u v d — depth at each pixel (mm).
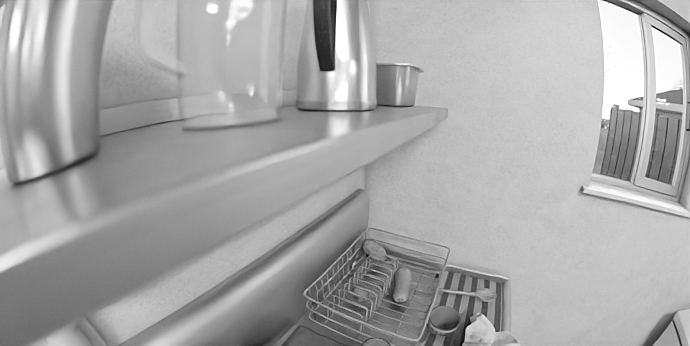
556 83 534
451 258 877
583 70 465
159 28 251
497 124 678
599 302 529
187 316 336
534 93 585
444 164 808
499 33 587
